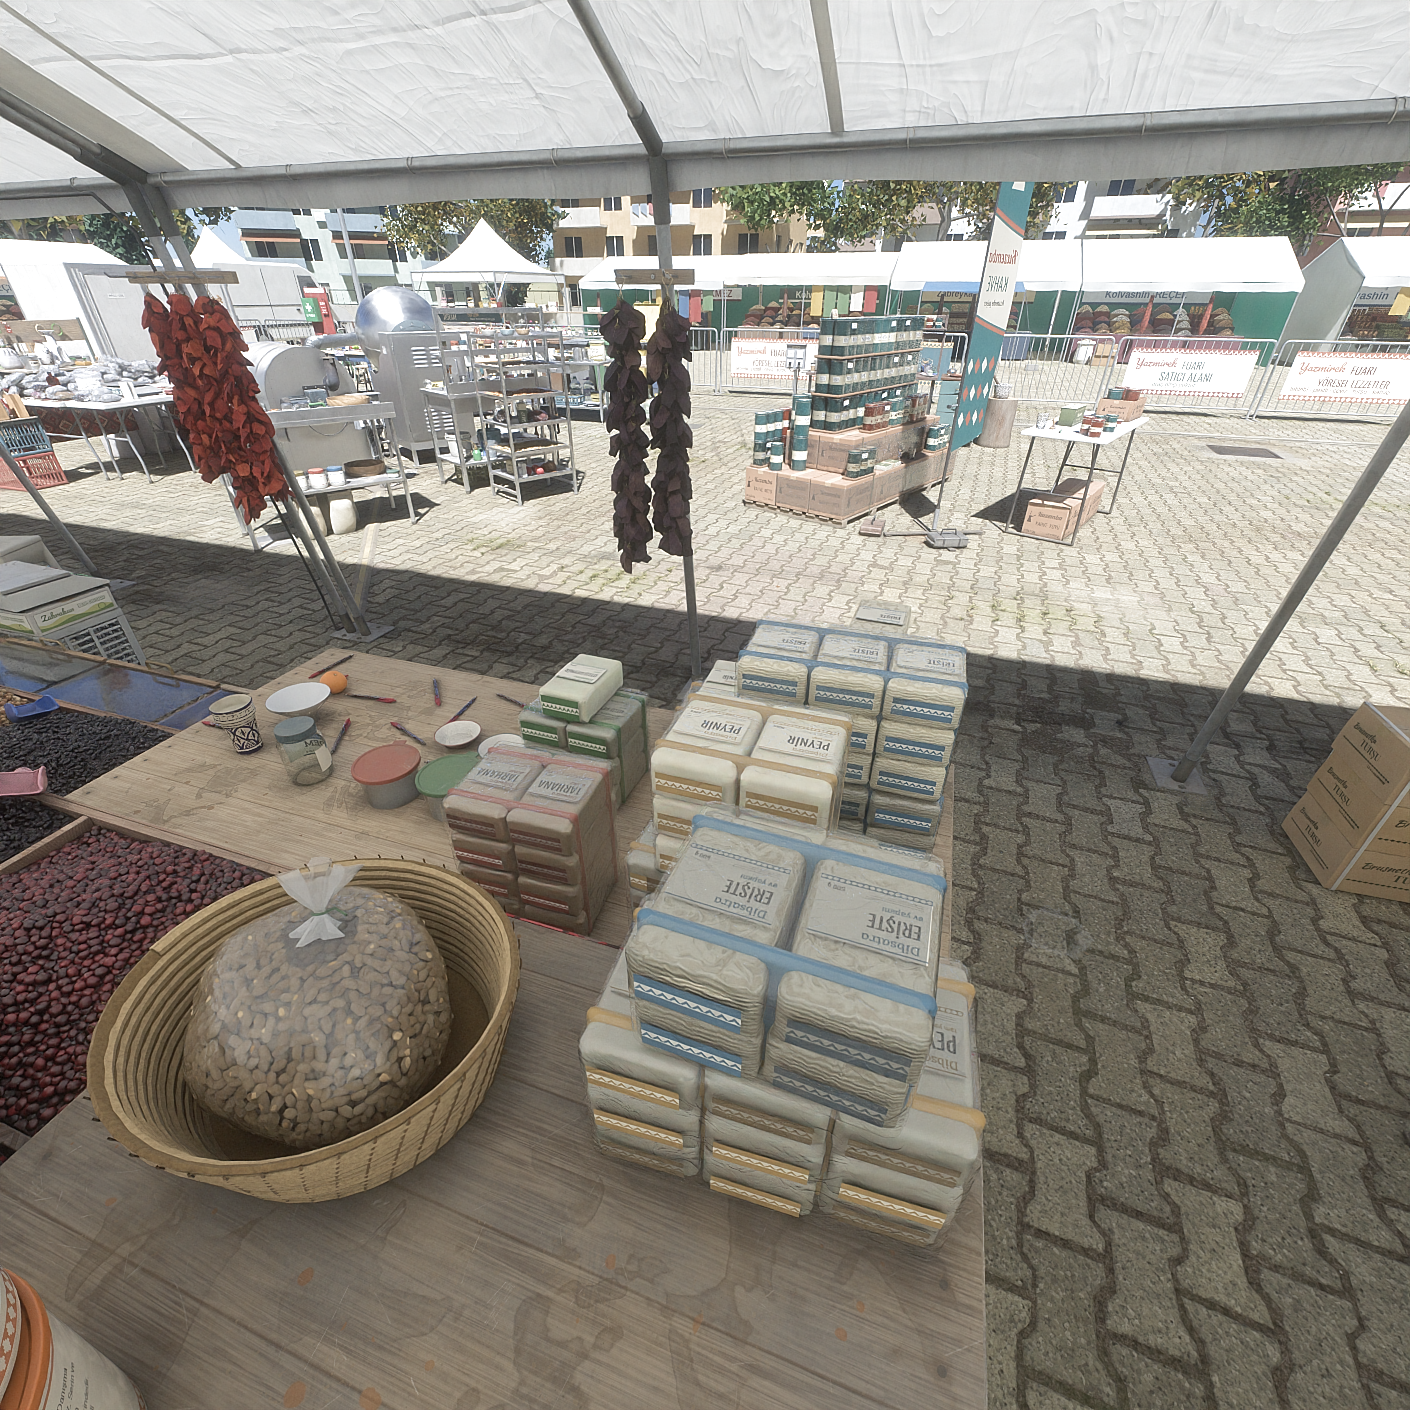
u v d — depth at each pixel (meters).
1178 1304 1.242
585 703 1.206
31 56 1.817
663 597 4.124
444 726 1.515
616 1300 0.533
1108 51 1.336
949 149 1.641
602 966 0.797
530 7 1.434
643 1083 0.515
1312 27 1.229
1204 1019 1.730
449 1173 0.609
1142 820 2.388
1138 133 1.493
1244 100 1.424
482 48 1.560
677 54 1.515
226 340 2.449
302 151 2.078
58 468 6.374
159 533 5.156
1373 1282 1.268
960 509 5.858
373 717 1.589
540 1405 0.482
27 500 5.945
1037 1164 1.438
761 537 5.150
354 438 6.127
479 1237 0.568
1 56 1.834
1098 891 2.099
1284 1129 1.503
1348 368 9.629
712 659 3.422
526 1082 0.679
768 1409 0.481
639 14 1.422
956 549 4.931
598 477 6.819
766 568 4.567
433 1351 0.506
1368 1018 1.736
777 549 4.915
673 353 1.965
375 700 1.656
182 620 3.792
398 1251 0.559
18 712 1.616
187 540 5.015
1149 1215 1.362
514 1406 0.482
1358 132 1.420
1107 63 1.367
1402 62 1.289
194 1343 0.509
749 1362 0.502
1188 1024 1.716
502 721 1.578
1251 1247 1.315
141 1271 0.547
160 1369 0.497
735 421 9.876
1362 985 1.816
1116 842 2.288
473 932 0.737
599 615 3.885
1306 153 1.461
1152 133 1.488
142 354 11.096
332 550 4.836
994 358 4.805
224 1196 0.592
